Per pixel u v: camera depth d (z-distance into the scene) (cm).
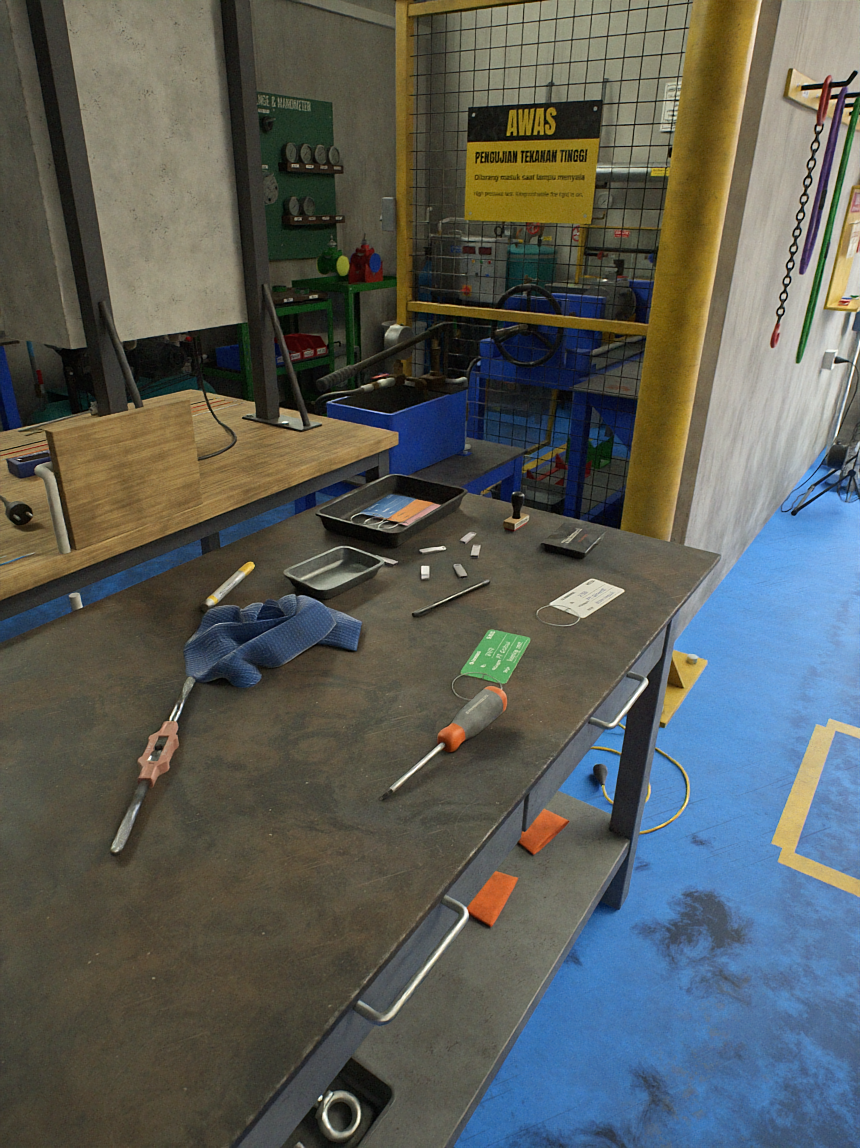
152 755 79.4
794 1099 126.8
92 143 131.8
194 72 143.9
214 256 158.4
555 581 119.1
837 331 377.2
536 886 140.7
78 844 70.1
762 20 176.0
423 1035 115.5
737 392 236.7
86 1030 54.5
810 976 147.0
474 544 131.4
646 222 485.7
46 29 117.4
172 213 147.9
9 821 72.5
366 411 212.6
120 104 134.0
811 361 336.5
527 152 218.8
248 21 145.8
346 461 159.2
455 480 221.0
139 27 133.2
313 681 93.9
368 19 471.4
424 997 121.0
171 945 60.8
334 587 111.1
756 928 156.5
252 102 151.3
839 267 324.8
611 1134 121.8
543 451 448.8
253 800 75.4
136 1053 53.1
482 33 501.7
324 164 473.2
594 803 188.3
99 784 77.2
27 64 120.2
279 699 90.5
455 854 69.5
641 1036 136.1
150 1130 48.8
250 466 148.9
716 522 261.6
